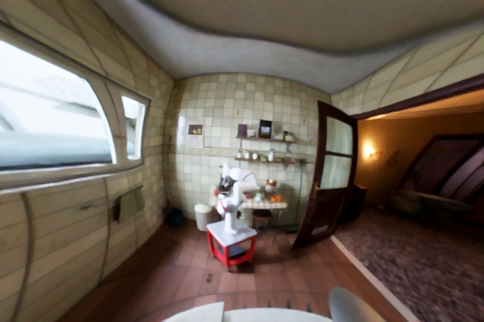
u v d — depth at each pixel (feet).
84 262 2.806
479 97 6.078
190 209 7.017
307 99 6.475
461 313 3.761
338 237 4.980
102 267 3.073
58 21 2.479
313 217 4.819
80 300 3.020
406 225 6.625
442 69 2.777
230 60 4.592
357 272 3.603
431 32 0.329
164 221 5.851
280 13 0.243
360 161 7.316
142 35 3.033
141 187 3.839
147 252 3.572
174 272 3.079
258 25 0.261
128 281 3.053
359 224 5.879
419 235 6.092
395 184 7.895
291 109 6.526
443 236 6.542
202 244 5.075
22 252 2.319
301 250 4.800
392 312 3.183
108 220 2.859
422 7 0.284
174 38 2.854
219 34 0.287
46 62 2.362
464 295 4.192
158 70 3.879
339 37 0.285
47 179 2.306
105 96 2.702
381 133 7.097
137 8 2.624
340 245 4.437
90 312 2.846
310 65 3.754
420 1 0.275
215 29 0.278
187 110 6.244
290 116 6.578
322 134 4.301
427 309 3.525
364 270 3.719
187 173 6.720
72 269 2.728
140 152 4.124
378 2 0.257
